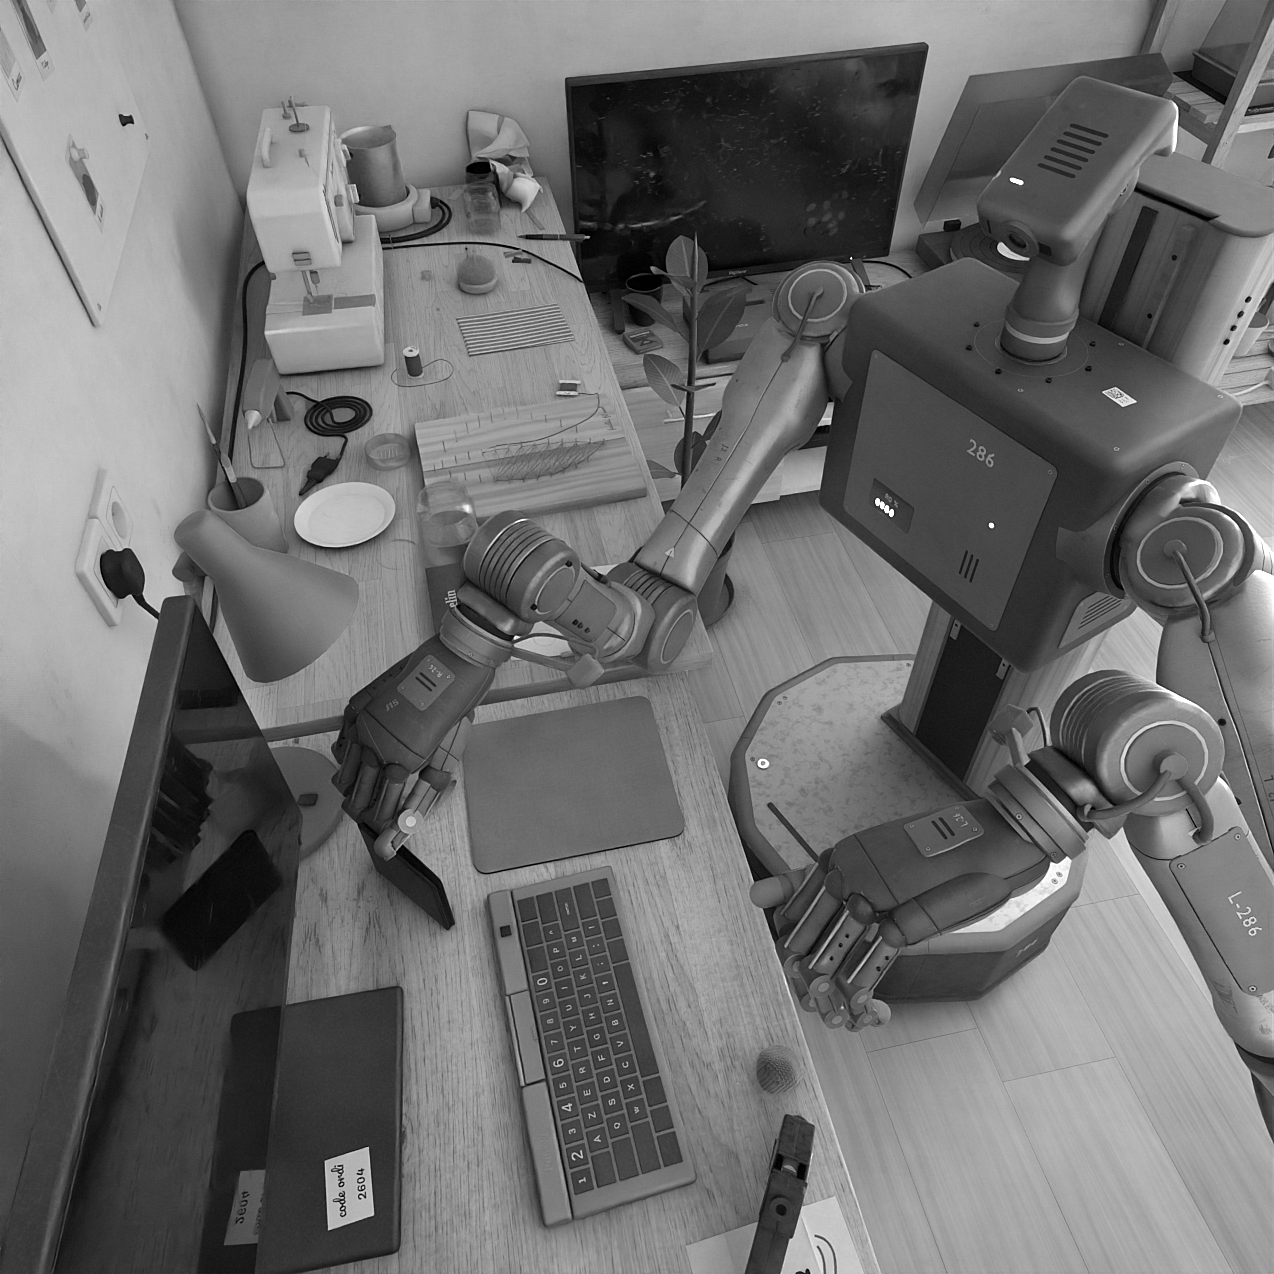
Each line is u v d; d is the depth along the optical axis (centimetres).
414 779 103.8
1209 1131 151.2
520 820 102.7
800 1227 78.1
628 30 195.0
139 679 104.6
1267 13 186.6
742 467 113.2
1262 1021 61.5
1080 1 209.8
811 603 226.6
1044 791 58.6
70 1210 45.5
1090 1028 161.3
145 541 113.4
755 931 94.5
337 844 101.6
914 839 60.7
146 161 141.5
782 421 113.5
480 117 198.9
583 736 109.9
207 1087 62.4
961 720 153.9
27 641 82.2
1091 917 174.1
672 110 193.2
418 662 81.5
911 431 106.6
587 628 93.9
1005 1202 144.9
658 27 195.8
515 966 90.8
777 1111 83.8
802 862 153.1
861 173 210.7
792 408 113.2
